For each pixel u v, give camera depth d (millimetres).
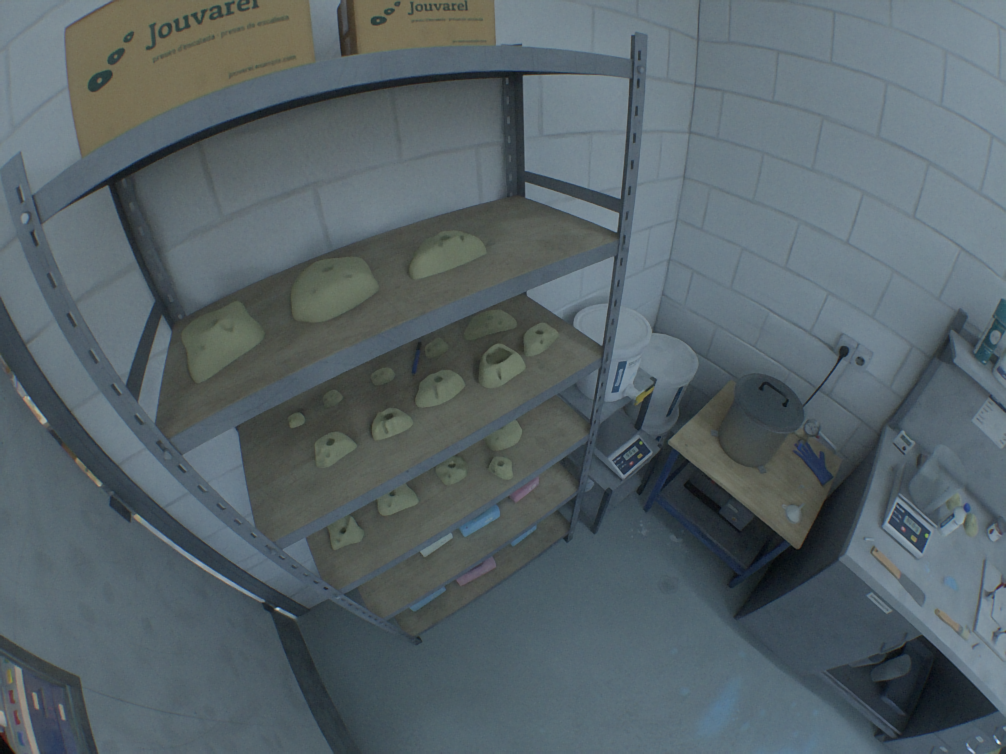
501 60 367
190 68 214
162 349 572
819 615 808
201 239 539
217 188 513
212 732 378
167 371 438
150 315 447
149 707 268
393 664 1213
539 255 641
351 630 1311
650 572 1511
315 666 1145
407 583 1058
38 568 201
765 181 1105
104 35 109
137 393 336
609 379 1270
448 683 1167
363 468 667
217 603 805
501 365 808
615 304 826
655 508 1763
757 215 1198
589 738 971
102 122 169
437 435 728
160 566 629
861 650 653
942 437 757
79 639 213
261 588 1084
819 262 1062
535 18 679
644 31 860
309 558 1194
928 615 436
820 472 1172
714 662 1143
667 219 1474
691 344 1756
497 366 804
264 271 663
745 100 999
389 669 1194
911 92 491
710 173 1279
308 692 931
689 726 945
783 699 923
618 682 1146
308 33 279
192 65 214
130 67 160
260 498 602
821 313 1129
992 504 539
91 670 193
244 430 730
